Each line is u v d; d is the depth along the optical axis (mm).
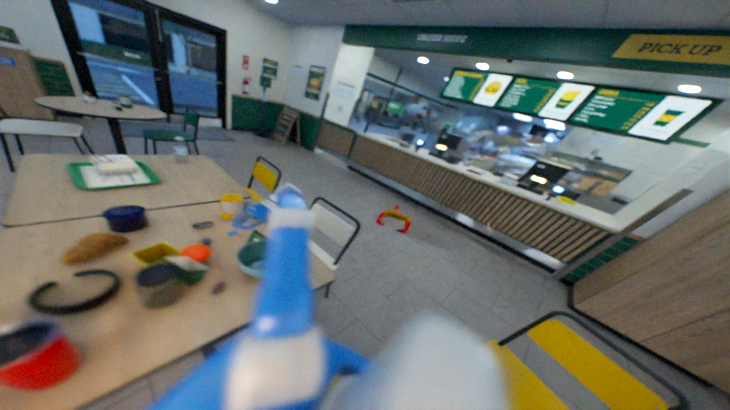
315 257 916
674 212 1788
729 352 1441
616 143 3746
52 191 894
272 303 343
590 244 2185
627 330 1737
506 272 2307
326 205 2690
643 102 2893
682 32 1586
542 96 3523
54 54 2852
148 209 937
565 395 1278
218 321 598
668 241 1646
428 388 177
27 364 358
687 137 3282
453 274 2058
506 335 1566
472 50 2444
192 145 3416
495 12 2013
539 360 1447
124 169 1121
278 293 356
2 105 2547
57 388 420
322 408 366
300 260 421
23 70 2485
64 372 424
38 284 574
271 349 303
